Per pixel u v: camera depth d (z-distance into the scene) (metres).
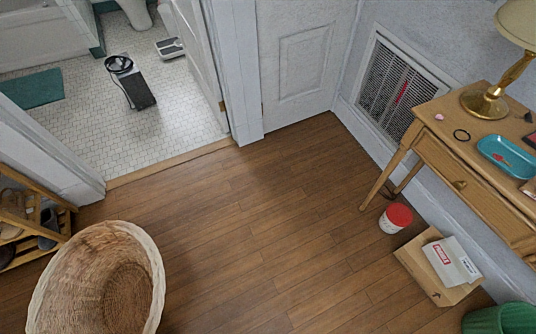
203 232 1.441
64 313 1.080
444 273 1.146
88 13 2.363
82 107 1.998
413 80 1.198
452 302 1.129
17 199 1.220
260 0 1.086
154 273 1.064
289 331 1.182
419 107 0.843
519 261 1.081
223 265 1.343
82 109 1.986
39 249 1.320
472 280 1.178
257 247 1.394
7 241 1.131
